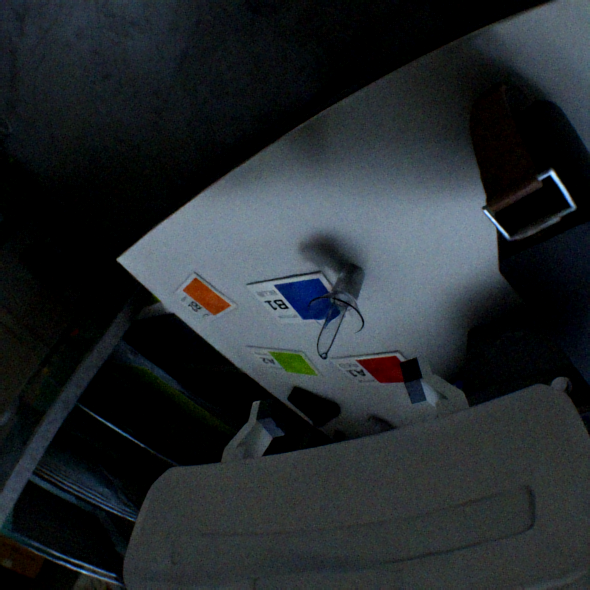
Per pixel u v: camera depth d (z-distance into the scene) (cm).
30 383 112.7
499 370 21.1
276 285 32.9
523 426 10.1
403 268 24.7
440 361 31.9
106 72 125.4
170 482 15.1
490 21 11.0
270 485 12.9
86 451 100.7
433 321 27.8
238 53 101.5
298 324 37.5
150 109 134.7
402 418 46.9
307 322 36.4
